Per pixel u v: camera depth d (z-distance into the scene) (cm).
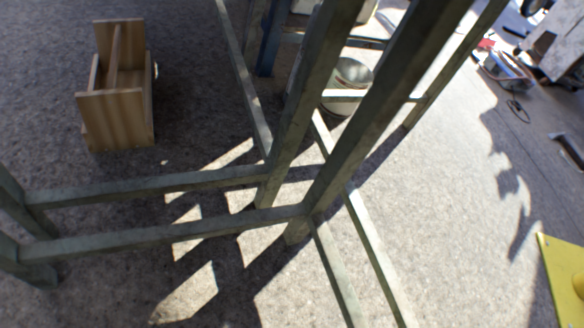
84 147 73.5
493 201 111.9
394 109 38.9
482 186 115.1
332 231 82.2
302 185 88.3
